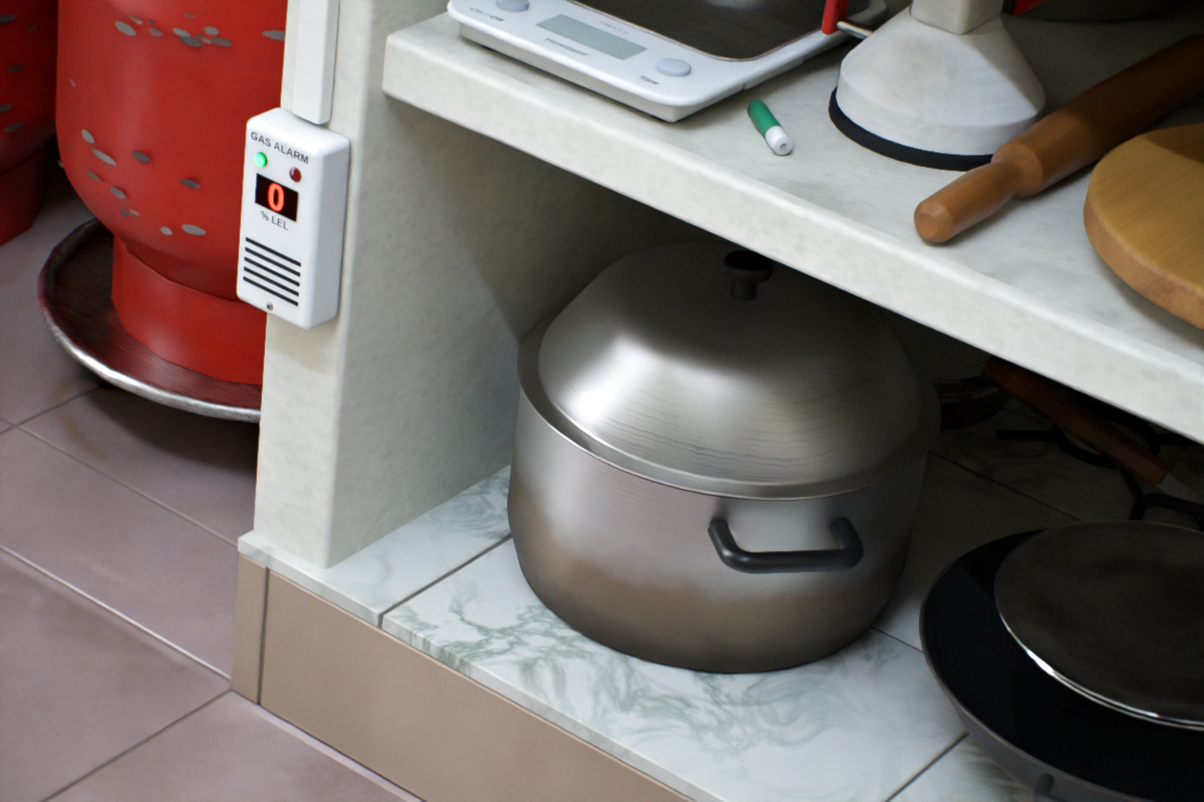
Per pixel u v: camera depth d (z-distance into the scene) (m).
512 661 1.610
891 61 1.454
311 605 1.668
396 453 1.680
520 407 1.644
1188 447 1.911
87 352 1.908
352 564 1.675
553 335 1.639
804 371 1.567
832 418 1.570
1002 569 1.558
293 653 1.692
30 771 1.652
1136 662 1.510
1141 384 1.309
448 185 1.616
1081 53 1.604
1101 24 1.645
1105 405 1.947
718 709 1.593
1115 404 1.325
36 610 1.789
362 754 1.686
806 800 1.532
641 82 1.443
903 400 1.615
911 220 1.393
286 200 1.537
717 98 1.472
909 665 1.652
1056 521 1.809
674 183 1.432
